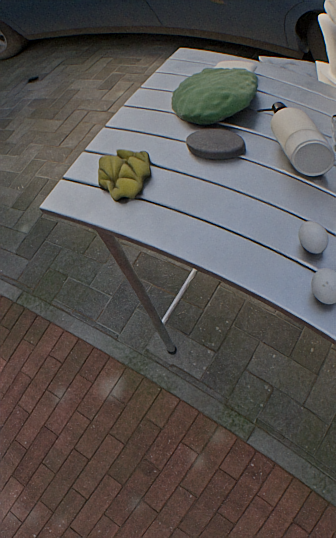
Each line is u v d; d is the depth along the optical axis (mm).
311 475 916
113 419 1237
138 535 1126
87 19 1381
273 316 1045
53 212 589
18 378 1437
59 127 1650
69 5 1269
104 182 531
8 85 2005
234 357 1088
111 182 520
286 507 936
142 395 1208
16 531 1322
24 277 1523
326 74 371
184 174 494
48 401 1360
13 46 1931
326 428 916
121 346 1271
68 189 584
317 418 935
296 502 924
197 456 1093
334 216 370
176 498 1096
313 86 384
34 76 1903
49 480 1301
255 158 436
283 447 972
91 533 1196
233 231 444
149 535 1111
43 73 1871
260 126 436
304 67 463
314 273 381
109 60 1630
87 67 1695
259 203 427
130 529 1142
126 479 1180
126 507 1162
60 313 1407
